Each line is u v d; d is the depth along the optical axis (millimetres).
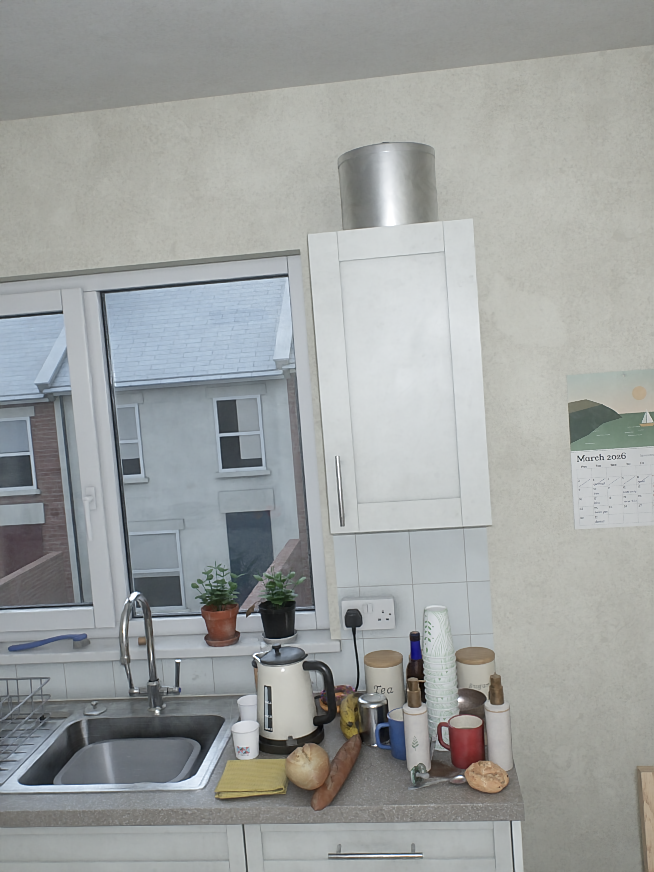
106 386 2467
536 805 2340
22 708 2414
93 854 1875
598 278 2193
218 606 2403
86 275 2437
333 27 1860
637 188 2162
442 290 1932
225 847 1838
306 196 2257
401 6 1777
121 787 1899
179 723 2282
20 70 1969
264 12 1754
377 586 2325
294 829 1808
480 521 1963
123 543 2517
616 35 2041
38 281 2454
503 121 2184
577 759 2315
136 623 2517
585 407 2222
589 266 2193
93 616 2508
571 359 2219
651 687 2275
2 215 2355
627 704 2286
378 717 2003
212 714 2272
